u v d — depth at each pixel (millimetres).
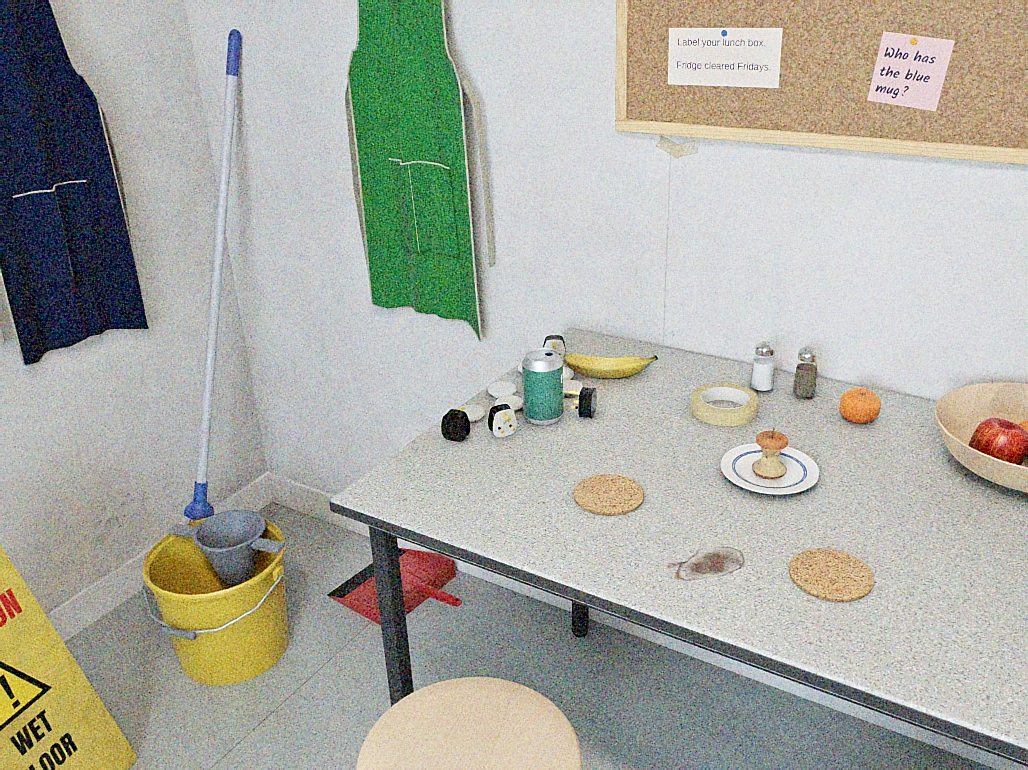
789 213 1572
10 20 1744
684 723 1900
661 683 2002
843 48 1415
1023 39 1289
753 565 1172
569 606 2213
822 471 1364
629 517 1276
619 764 1813
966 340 1501
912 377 1571
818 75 1450
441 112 1812
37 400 2012
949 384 1543
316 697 2000
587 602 1147
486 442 1476
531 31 1691
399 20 1766
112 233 2039
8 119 1799
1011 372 1483
